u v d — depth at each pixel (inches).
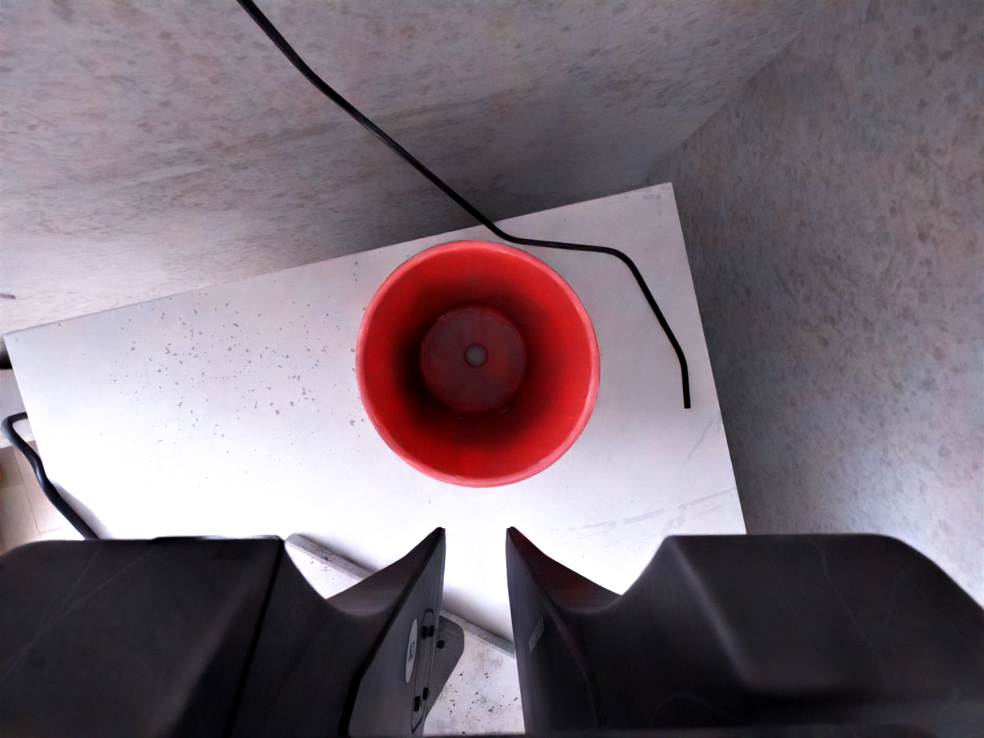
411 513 10.67
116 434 10.10
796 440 16.11
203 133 10.10
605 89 12.54
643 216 10.76
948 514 11.24
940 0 8.85
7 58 7.01
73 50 7.15
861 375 12.76
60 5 6.37
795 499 16.97
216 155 11.11
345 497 10.54
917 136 9.85
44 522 45.52
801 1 10.64
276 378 10.30
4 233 12.39
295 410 10.36
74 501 10.09
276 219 16.12
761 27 11.33
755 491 19.50
